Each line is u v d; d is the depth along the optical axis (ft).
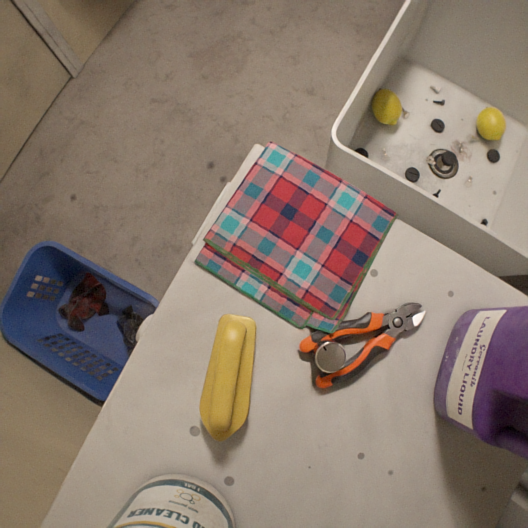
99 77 5.057
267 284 1.606
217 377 1.306
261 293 1.601
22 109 4.525
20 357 3.733
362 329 1.536
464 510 1.491
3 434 2.423
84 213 4.796
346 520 1.490
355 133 3.013
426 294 1.613
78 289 4.631
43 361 3.686
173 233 4.761
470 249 2.227
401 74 3.104
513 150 3.021
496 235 1.883
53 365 3.681
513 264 2.053
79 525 1.480
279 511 1.496
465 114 3.060
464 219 1.901
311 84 5.031
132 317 4.517
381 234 1.638
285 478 1.515
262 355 1.581
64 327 4.594
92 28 4.832
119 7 5.053
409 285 1.618
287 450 1.530
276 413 1.550
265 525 1.488
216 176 4.856
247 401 1.445
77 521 1.482
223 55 5.092
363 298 1.611
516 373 1.037
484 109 2.896
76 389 3.852
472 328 1.406
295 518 1.492
